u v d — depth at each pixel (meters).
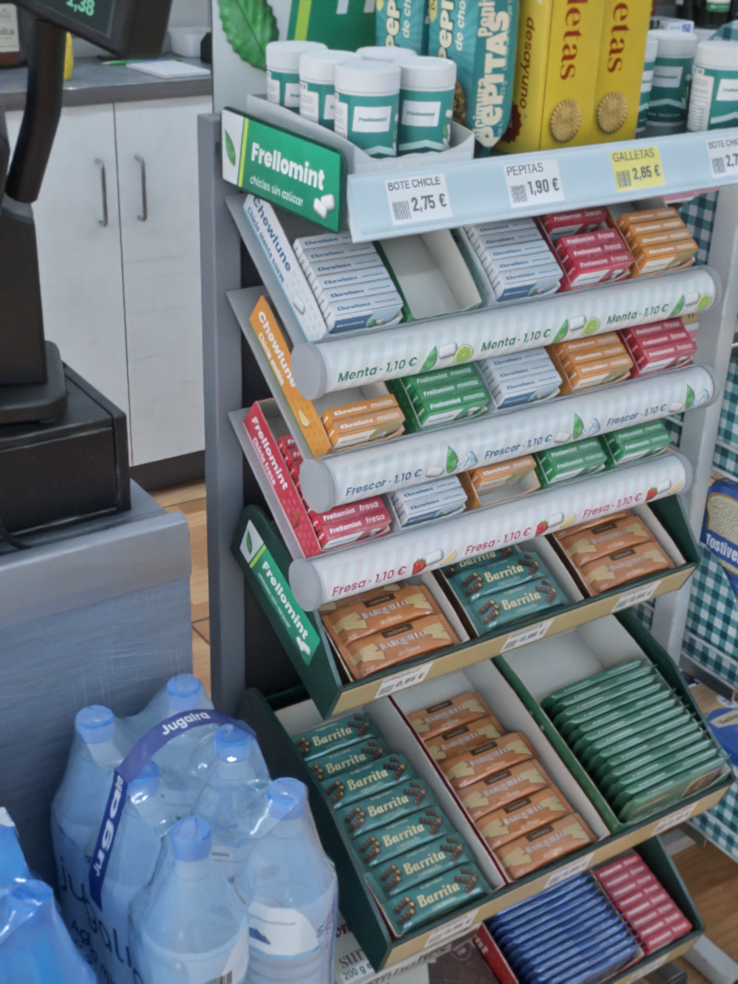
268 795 1.084
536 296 1.270
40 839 1.272
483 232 1.244
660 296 1.331
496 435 1.257
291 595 1.272
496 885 1.361
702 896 1.906
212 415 1.311
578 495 1.391
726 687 1.646
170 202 2.663
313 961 1.136
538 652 1.644
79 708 1.235
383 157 1.059
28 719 1.208
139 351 2.758
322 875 1.113
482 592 1.364
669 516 1.504
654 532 1.510
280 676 1.501
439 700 1.554
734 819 1.694
